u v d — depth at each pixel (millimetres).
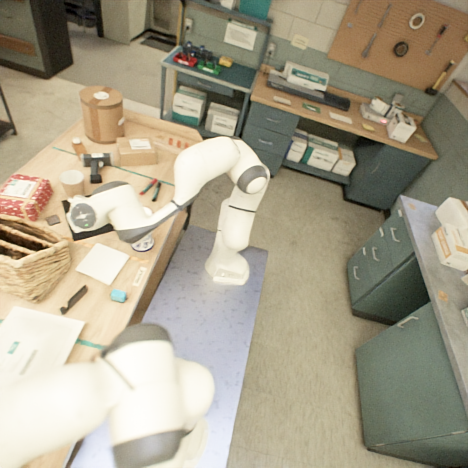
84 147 1573
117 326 1026
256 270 1485
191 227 1571
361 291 2166
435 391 1303
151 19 5258
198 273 1393
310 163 3281
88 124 1578
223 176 3102
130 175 1545
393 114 2844
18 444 366
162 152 1738
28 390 387
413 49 2656
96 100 1509
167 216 811
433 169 2718
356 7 2514
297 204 3085
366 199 3175
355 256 2415
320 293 2393
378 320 2310
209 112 3048
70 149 1569
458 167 2413
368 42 2682
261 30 2785
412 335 1540
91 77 3836
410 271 1828
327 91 3057
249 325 1279
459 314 1389
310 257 2631
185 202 818
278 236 2710
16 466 388
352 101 3079
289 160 3263
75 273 1117
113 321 1034
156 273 1914
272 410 1738
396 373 1572
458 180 2372
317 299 2347
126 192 773
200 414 511
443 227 1672
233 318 1284
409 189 3000
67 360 921
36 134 2852
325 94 2948
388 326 2334
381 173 2915
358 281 2251
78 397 374
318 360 2012
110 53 4454
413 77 2818
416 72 2783
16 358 836
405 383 1490
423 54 2669
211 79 2629
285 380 1871
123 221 771
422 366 1416
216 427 1001
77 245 1199
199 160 789
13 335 879
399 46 2613
